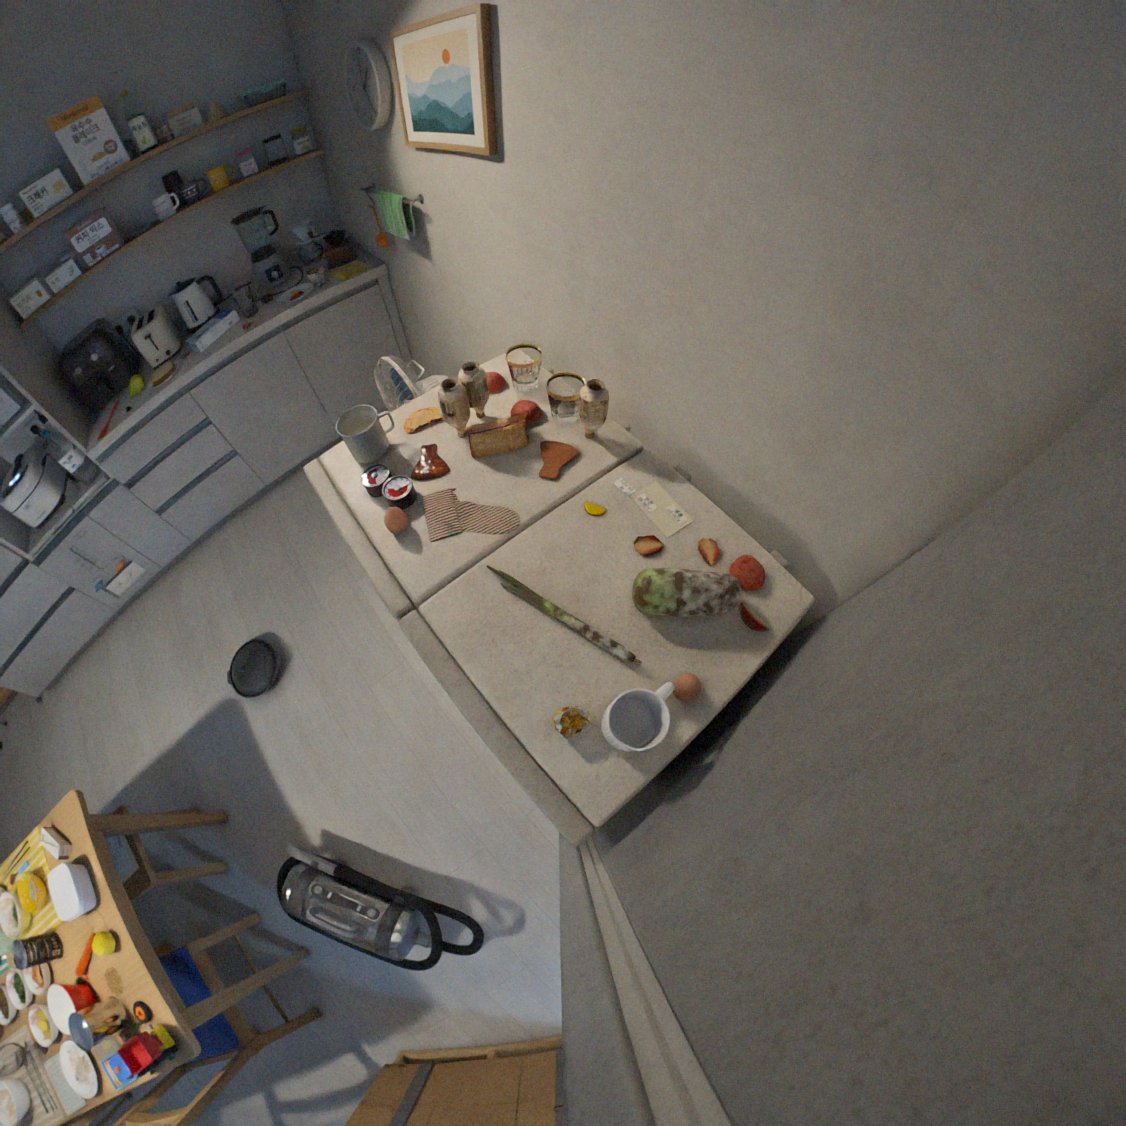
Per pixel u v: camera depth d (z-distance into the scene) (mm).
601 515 757
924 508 500
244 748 1365
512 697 614
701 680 632
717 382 687
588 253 694
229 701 1442
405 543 722
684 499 780
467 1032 954
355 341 1615
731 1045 109
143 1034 316
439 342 1529
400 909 1017
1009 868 84
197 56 493
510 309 1020
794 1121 56
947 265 285
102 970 398
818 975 117
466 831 1307
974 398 354
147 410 1090
